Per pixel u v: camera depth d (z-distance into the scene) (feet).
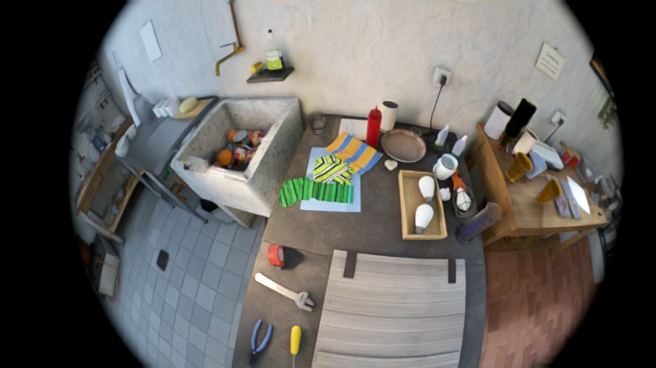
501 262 3.571
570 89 1.244
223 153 2.570
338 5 1.640
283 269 1.613
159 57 2.016
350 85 2.612
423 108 2.698
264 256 1.678
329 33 1.975
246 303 1.356
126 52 1.506
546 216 1.468
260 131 3.112
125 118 3.378
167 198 3.862
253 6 1.613
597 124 1.163
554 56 1.064
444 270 1.530
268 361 1.006
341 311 1.340
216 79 2.655
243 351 1.025
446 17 1.483
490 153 2.209
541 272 3.036
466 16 1.372
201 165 1.851
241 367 0.898
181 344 1.944
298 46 2.162
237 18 1.738
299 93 2.842
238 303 3.107
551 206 1.549
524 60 1.453
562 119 1.638
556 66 1.155
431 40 1.802
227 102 2.938
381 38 1.942
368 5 1.597
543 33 0.943
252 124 3.363
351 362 1.009
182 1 1.207
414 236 1.725
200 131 2.495
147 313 2.058
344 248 1.769
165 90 2.798
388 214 1.997
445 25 1.575
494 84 1.976
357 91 2.680
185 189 4.095
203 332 2.414
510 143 2.308
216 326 2.620
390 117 2.526
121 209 3.307
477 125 2.599
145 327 1.700
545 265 3.131
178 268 3.304
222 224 4.291
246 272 3.598
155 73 2.336
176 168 1.977
